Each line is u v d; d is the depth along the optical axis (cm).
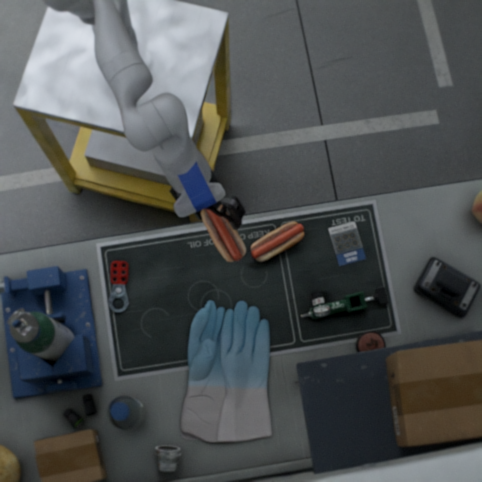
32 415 193.7
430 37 309.1
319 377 146.8
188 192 154.1
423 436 134.0
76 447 184.5
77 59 221.2
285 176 298.5
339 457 144.1
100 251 201.2
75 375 191.8
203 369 193.9
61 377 191.1
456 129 302.1
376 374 146.9
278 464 185.6
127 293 199.3
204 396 193.8
